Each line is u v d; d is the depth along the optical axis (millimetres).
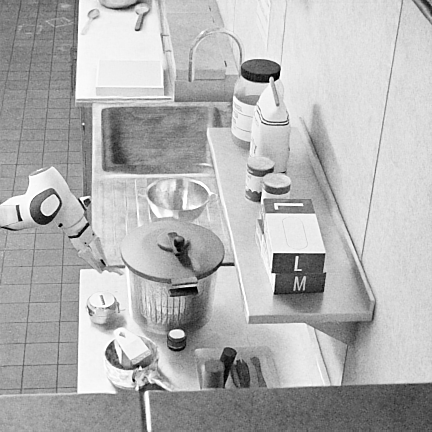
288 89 3272
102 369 2887
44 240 5085
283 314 2250
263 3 3736
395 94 2074
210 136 2993
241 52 3962
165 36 4999
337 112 2592
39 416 771
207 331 3052
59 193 2716
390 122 2114
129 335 2818
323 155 2767
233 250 2475
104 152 4483
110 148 4506
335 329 2440
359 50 2358
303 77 3024
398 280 2076
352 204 2452
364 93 2320
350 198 2470
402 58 2021
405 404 794
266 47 3686
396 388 810
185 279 2871
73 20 7770
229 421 772
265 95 2721
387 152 2140
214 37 4761
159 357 2940
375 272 2253
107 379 2851
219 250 2998
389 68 2105
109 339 3006
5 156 5841
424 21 1879
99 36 5105
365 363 2355
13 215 2695
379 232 2214
